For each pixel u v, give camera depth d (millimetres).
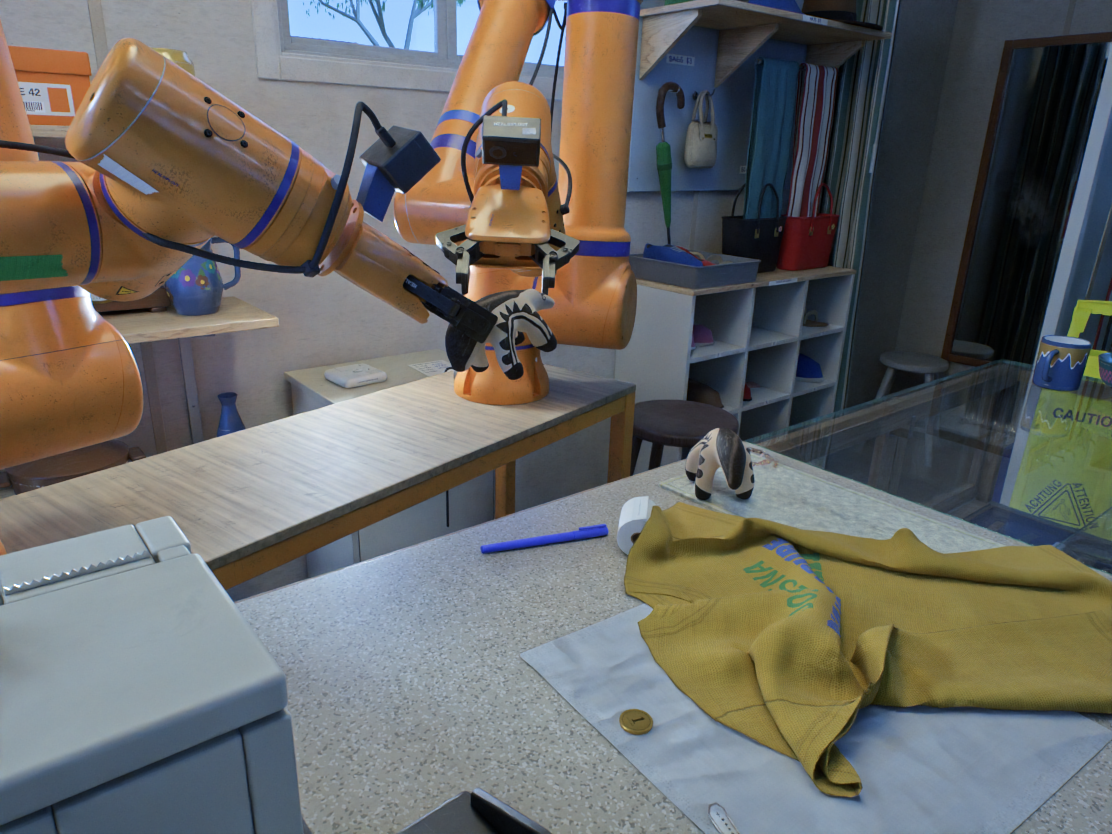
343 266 666
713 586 757
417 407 1516
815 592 694
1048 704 594
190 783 295
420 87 1960
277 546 1026
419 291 698
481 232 893
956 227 3555
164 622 338
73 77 1324
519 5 1292
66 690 295
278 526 1033
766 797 515
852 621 707
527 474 2571
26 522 1026
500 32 1260
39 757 263
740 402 2647
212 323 1537
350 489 1149
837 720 551
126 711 285
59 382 876
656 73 2409
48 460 1492
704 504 936
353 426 1405
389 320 2096
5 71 855
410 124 1978
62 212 598
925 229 3666
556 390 1645
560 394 1619
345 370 1865
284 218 621
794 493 971
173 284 1568
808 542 813
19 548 961
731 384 2659
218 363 1847
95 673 305
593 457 2746
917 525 895
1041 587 765
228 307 1688
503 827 463
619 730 570
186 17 1610
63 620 337
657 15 2270
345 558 1883
